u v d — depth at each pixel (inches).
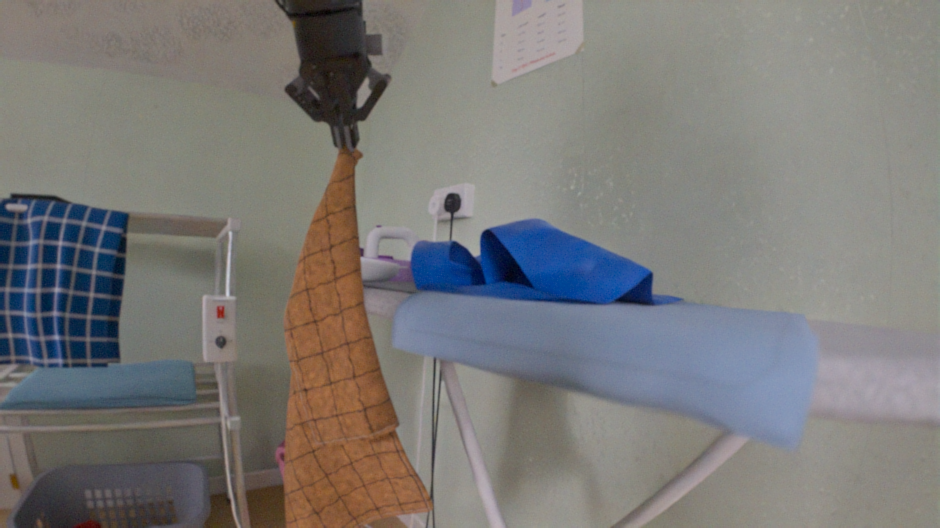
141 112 38.46
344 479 17.69
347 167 17.51
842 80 14.01
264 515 45.00
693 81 21.37
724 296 20.41
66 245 19.80
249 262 50.41
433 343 11.27
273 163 51.30
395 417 17.04
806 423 15.99
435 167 44.92
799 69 15.87
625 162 25.86
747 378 5.09
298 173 53.89
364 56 14.29
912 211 11.87
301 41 12.76
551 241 16.72
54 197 25.13
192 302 45.56
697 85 21.18
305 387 17.18
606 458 26.27
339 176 17.28
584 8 27.93
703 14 20.11
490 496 19.17
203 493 33.64
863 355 4.64
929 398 3.64
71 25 28.26
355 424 16.26
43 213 18.49
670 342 6.31
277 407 53.95
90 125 34.30
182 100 41.77
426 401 45.10
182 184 43.42
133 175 39.02
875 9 11.63
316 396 17.02
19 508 20.61
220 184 46.78
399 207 51.41
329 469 17.37
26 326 18.09
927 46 9.93
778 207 17.77
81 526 26.47
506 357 9.00
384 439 17.31
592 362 7.25
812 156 15.99
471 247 39.30
